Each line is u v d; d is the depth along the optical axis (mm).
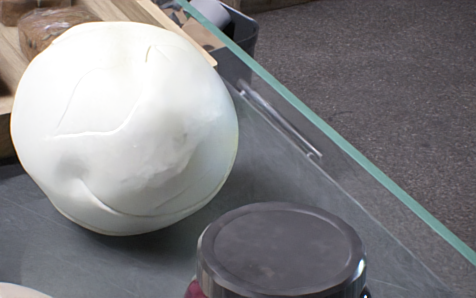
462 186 3086
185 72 673
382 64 3580
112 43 675
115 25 695
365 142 3241
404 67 3568
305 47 3655
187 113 665
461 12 3853
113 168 661
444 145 3237
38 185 696
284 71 3537
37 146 675
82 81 663
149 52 672
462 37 3721
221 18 2644
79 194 676
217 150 681
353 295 522
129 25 697
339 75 3524
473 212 2998
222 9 2639
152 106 656
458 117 3351
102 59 667
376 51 3642
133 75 665
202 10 2633
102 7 921
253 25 2636
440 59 3610
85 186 673
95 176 666
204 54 818
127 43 677
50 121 667
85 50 673
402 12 3848
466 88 3477
